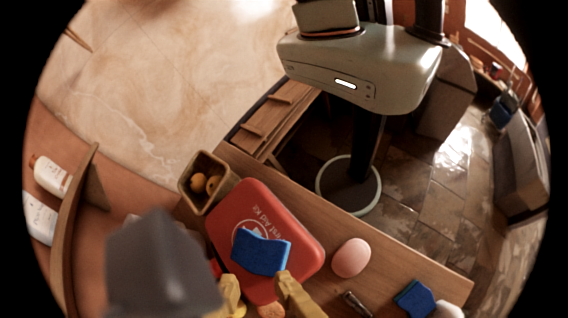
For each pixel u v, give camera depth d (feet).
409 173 3.092
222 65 2.342
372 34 0.449
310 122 4.770
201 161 1.628
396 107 0.462
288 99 3.023
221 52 2.159
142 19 0.690
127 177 1.566
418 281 0.569
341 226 1.003
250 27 2.200
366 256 0.809
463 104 1.645
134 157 1.791
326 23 0.513
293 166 4.272
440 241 2.111
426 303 0.449
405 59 0.314
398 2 2.454
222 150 1.753
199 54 1.879
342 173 3.044
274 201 0.979
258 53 2.748
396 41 0.380
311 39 0.535
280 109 3.118
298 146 4.509
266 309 0.847
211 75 2.299
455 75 1.310
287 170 4.278
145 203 1.559
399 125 3.334
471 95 1.306
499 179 1.359
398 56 0.329
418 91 0.375
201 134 2.771
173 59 1.587
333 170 3.137
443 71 1.476
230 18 1.787
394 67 0.330
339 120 4.452
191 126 2.516
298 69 0.665
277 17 2.416
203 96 2.411
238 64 2.578
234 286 0.384
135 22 0.632
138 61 1.129
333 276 0.863
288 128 3.087
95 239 0.455
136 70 1.188
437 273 0.564
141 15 0.619
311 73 0.622
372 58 0.360
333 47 0.451
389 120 3.464
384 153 3.546
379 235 0.881
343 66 0.454
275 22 2.484
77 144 0.654
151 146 2.009
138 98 1.460
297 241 0.806
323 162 4.030
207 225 1.050
